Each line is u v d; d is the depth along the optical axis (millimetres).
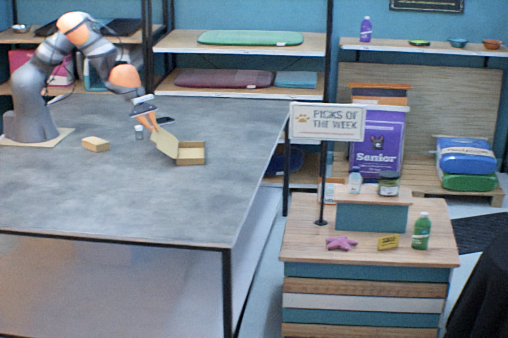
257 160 3520
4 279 3585
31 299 3419
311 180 5083
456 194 4896
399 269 3205
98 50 3457
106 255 3734
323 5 5073
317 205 3700
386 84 5140
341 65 5238
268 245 4415
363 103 5170
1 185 3206
